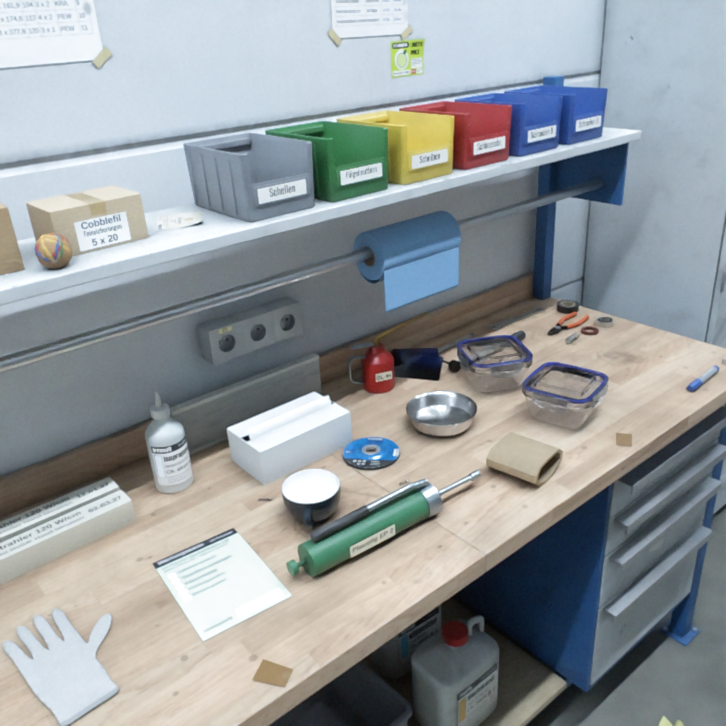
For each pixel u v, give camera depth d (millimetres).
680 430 1530
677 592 1968
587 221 2295
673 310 2163
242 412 1551
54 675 998
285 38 1433
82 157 1262
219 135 1413
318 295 1688
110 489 1324
